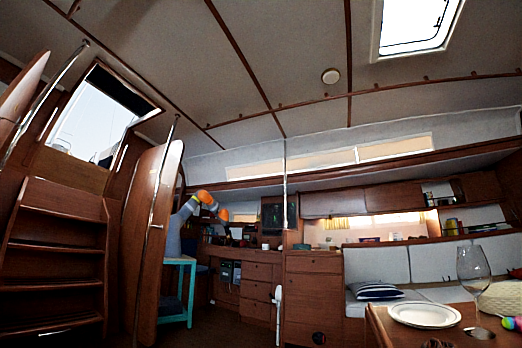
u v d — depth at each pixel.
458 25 0.641
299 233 2.073
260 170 2.118
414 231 1.726
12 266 0.633
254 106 1.491
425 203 1.691
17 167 0.836
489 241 1.085
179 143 1.607
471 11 0.553
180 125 1.771
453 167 1.485
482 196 1.352
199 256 2.524
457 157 1.258
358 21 0.771
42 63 0.640
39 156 0.999
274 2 0.728
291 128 1.751
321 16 0.776
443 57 0.840
